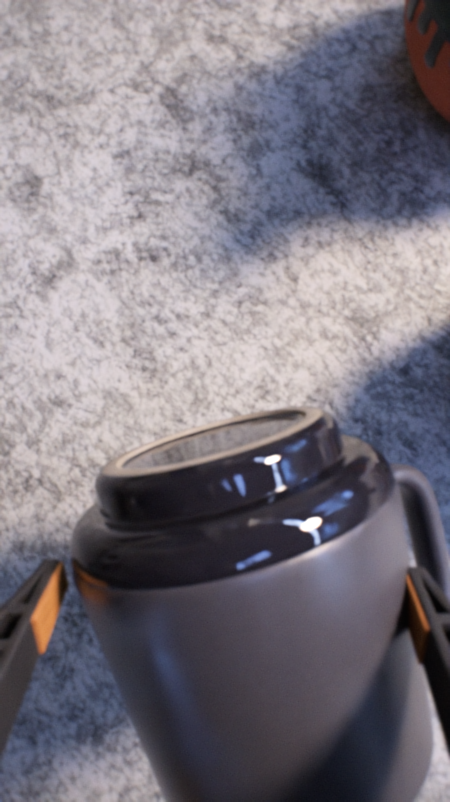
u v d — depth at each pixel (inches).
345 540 4.43
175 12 12.25
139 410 11.29
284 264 11.30
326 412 5.63
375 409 10.77
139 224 11.75
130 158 11.95
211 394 11.16
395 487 5.25
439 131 11.26
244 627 4.25
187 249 11.57
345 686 4.51
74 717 10.73
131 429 11.26
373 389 10.82
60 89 12.34
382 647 4.71
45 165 12.16
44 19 12.60
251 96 11.81
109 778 10.53
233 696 4.39
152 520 4.74
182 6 12.24
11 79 12.51
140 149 11.95
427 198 11.13
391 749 4.82
